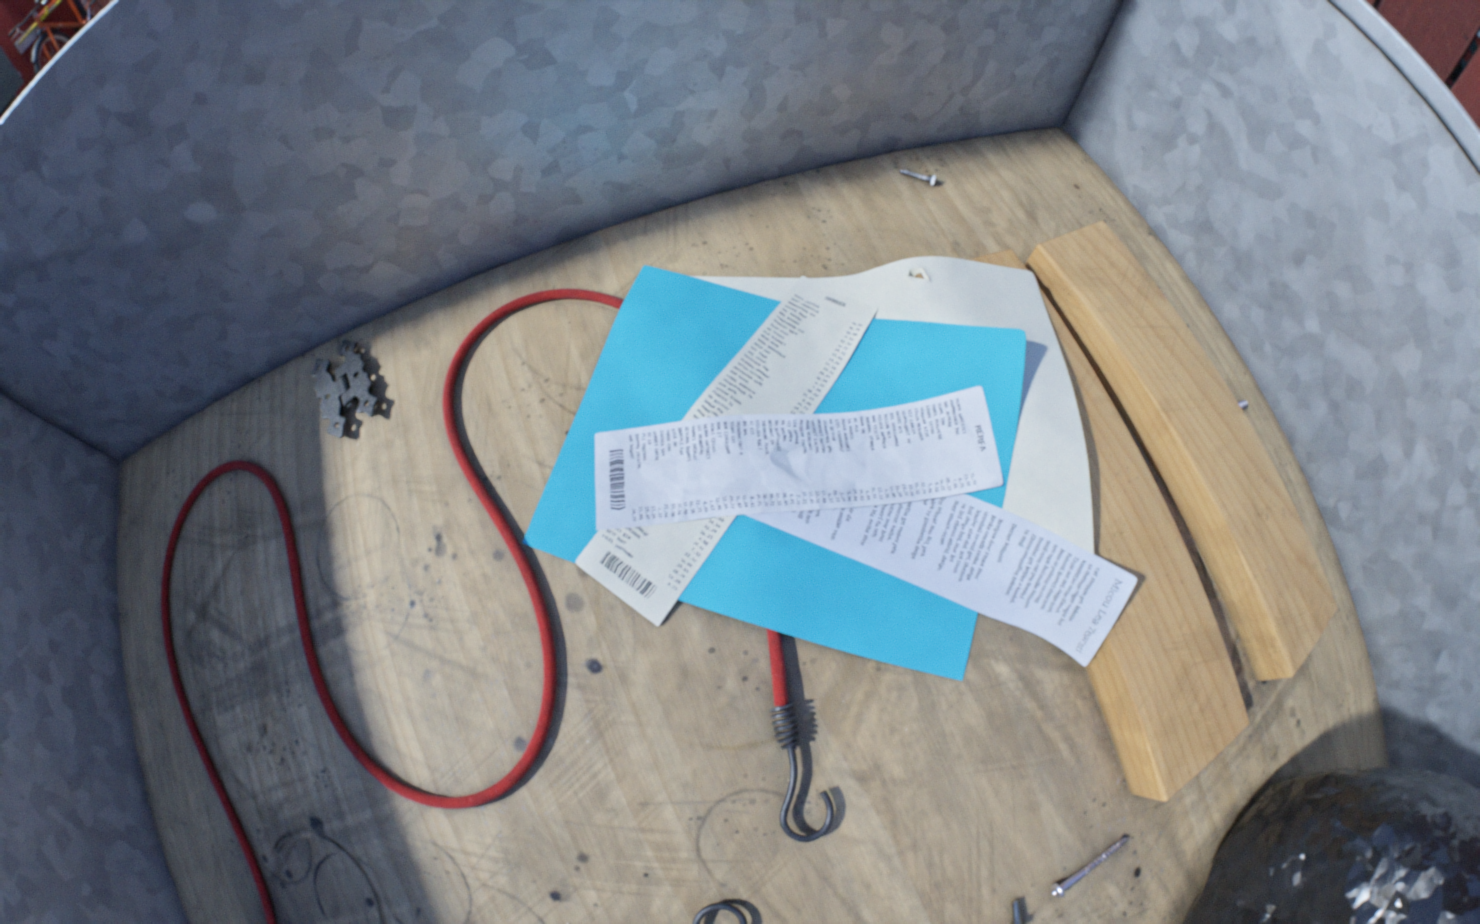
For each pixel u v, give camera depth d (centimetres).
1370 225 21.8
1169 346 34.5
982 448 32.8
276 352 37.4
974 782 27.6
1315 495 33.5
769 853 26.4
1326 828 14.8
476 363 38.1
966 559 32.3
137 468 34.8
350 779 27.0
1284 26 21.1
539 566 32.7
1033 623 30.7
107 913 12.4
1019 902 23.9
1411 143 15.4
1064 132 49.1
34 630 18.9
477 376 37.7
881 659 30.5
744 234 42.3
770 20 30.9
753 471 34.0
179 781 24.9
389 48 22.9
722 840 26.7
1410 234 18.4
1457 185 12.8
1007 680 29.9
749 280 40.4
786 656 30.8
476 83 27.5
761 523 32.9
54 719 17.7
